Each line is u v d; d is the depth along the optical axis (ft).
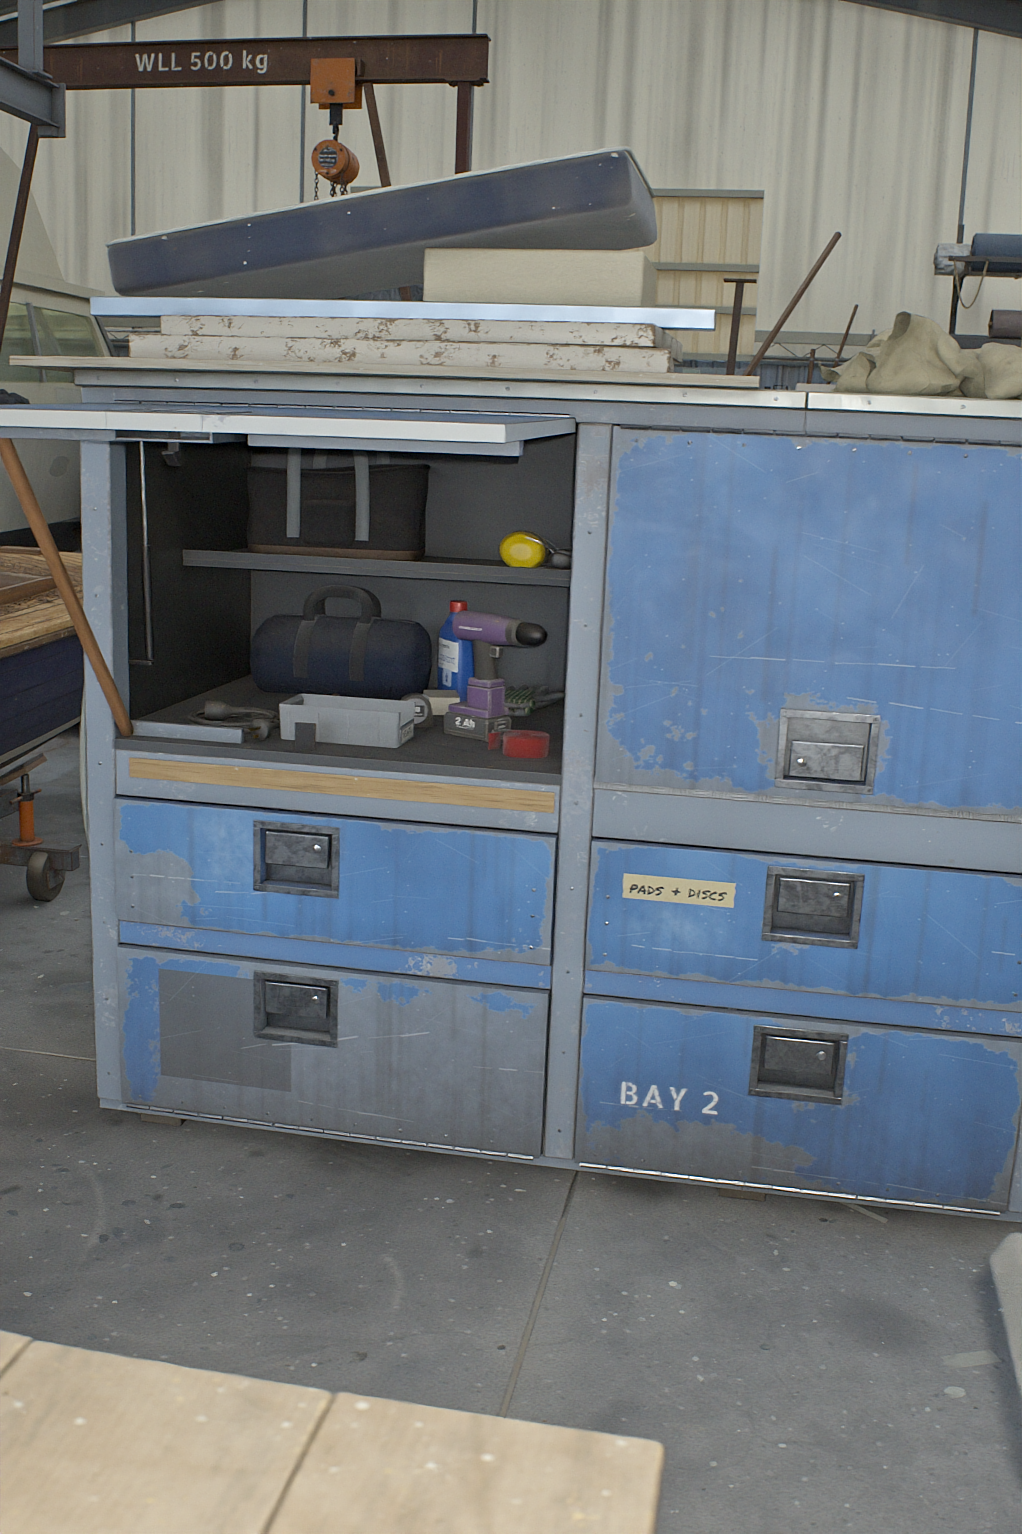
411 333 8.132
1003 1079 8.283
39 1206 8.496
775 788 8.176
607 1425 6.776
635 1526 2.472
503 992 8.747
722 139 40.251
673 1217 8.703
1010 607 7.730
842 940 8.284
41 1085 10.094
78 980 12.080
